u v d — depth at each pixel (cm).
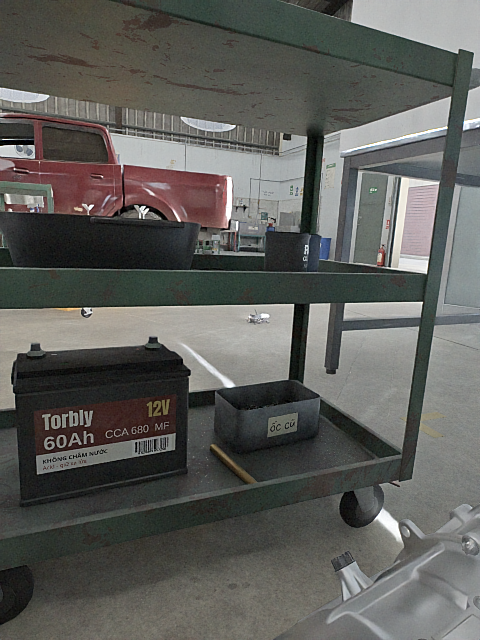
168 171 545.0
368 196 953.3
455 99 63.1
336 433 91.8
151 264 58.8
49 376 63.1
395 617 35.2
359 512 78.9
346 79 62.4
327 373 172.2
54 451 62.8
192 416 96.4
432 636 30.9
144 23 48.7
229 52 55.3
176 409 70.2
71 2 44.9
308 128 91.7
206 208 567.9
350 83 63.9
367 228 959.6
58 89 74.2
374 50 56.8
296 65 58.3
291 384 97.4
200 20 47.7
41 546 53.0
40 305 47.3
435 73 61.3
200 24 48.2
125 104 81.1
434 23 118.1
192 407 101.2
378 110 76.4
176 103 78.7
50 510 62.3
